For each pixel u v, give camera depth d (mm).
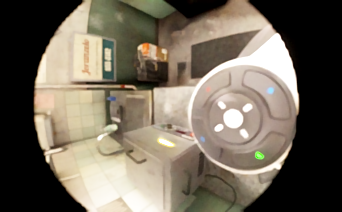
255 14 959
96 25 1262
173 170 388
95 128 1377
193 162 488
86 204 477
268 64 57
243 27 1076
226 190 540
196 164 512
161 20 1885
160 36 1934
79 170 747
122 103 1248
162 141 501
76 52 1095
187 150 442
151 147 444
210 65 1383
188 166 460
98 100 1382
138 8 1539
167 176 381
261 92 56
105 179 691
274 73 53
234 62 71
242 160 62
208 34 1357
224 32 1222
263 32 95
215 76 77
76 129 1222
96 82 1349
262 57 65
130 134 582
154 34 1914
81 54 1133
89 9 1163
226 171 540
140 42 1736
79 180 652
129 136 560
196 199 560
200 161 538
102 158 933
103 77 1331
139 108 1296
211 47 1348
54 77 1030
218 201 533
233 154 66
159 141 501
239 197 491
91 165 824
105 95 1441
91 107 1329
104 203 509
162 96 818
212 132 76
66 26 1024
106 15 1325
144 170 463
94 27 1250
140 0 1370
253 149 58
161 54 1741
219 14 1227
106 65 1342
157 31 1951
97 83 1358
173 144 473
